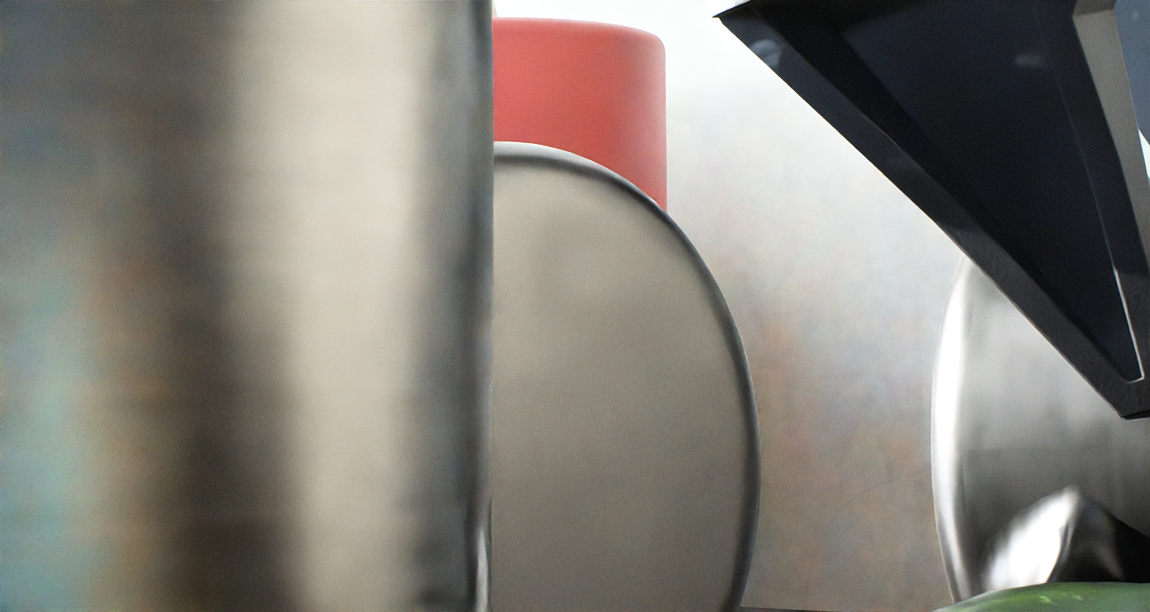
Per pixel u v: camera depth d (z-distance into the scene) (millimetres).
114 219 203
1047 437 426
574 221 355
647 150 572
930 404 651
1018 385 429
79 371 202
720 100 686
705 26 689
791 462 674
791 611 642
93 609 202
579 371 355
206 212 206
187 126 205
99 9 203
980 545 434
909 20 417
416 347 221
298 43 211
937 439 436
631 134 567
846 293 665
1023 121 414
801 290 672
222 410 206
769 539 678
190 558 205
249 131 208
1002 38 411
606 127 561
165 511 204
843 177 665
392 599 218
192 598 205
